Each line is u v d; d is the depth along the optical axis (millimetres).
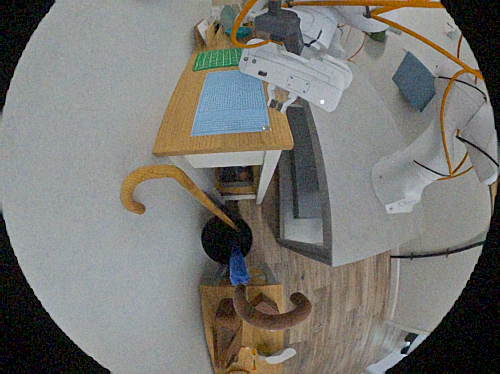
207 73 431
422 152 164
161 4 215
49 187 60
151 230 271
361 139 387
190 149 304
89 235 111
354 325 497
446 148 97
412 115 627
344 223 284
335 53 584
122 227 185
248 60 241
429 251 362
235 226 697
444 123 95
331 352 375
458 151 239
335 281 743
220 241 808
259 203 1006
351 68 610
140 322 120
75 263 68
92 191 134
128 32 156
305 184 830
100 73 129
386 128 414
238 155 389
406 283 447
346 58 674
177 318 239
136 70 219
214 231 705
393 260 699
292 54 191
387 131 408
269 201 1038
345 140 384
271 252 880
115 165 189
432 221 421
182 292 324
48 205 54
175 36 355
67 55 53
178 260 362
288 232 804
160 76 320
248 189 876
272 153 368
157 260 263
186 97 381
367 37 815
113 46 135
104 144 164
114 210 175
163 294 235
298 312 120
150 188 293
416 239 532
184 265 391
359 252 248
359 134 396
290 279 786
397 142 386
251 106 352
